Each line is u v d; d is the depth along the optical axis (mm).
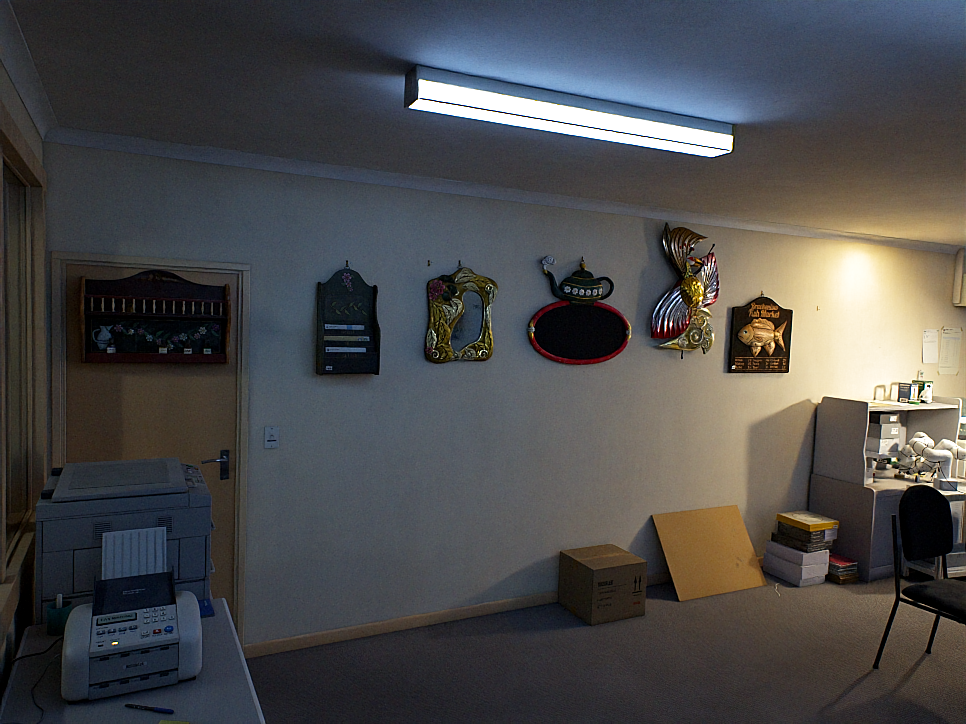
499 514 4377
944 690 3688
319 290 3713
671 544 4881
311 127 2975
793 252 5382
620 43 1965
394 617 4107
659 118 2566
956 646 4210
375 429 3968
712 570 4919
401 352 4004
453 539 4244
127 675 1984
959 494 5058
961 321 6417
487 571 4369
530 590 4524
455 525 4244
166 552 2613
